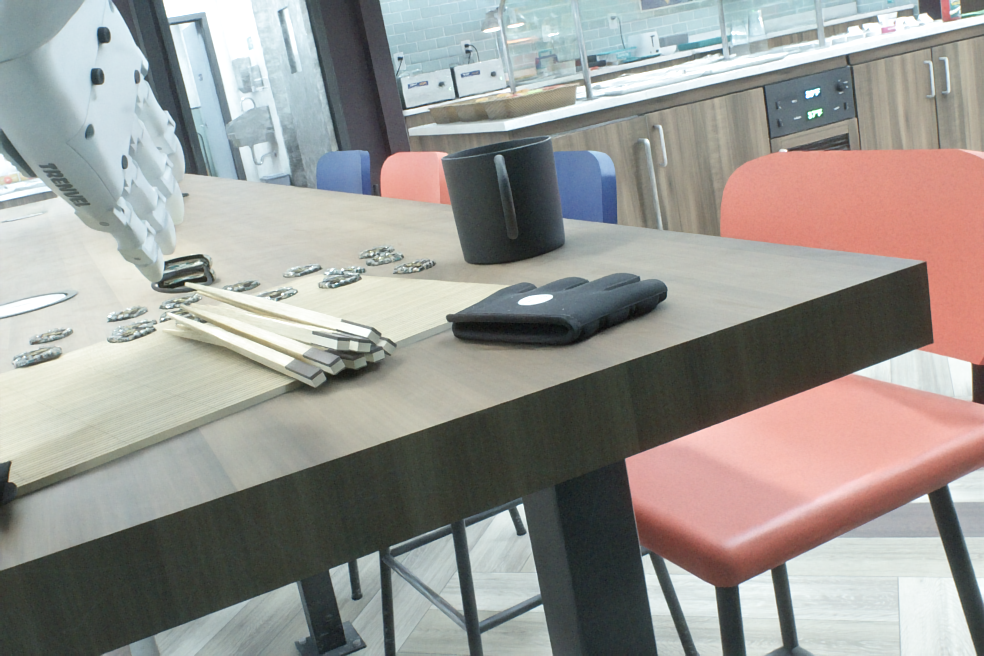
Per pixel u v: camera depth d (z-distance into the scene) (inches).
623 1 324.23
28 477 17.87
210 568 15.71
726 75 147.16
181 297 33.39
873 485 34.77
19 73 13.16
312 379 19.88
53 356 27.51
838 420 40.37
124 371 24.46
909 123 163.85
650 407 18.63
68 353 27.91
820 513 33.73
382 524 16.78
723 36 182.14
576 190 66.66
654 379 18.57
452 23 302.20
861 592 74.06
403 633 80.73
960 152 38.46
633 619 28.49
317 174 124.49
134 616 15.34
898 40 159.22
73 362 26.62
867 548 79.72
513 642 76.47
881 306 20.57
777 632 71.30
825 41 169.07
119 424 20.04
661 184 146.47
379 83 266.76
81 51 14.19
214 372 22.65
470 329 22.11
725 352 19.14
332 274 31.74
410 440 16.77
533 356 19.69
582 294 21.25
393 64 296.68
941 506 39.77
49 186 15.09
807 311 19.81
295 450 17.04
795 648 54.31
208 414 19.54
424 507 17.05
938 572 74.64
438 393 18.57
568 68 291.80
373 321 24.53
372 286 28.85
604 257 27.39
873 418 39.90
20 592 14.63
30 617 14.74
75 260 51.66
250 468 16.61
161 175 18.25
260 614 88.29
